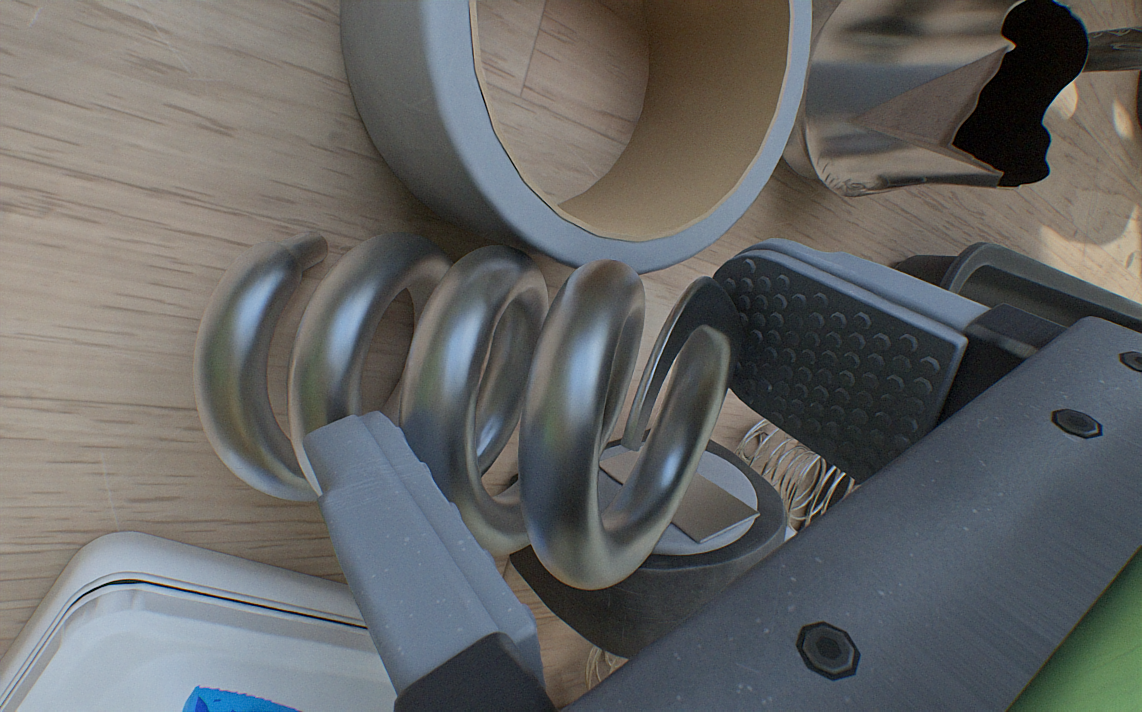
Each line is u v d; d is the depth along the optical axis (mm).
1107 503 61
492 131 108
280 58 129
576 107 170
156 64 118
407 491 75
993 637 51
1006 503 61
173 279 129
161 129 121
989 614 52
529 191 115
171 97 121
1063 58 186
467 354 101
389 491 74
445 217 151
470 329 102
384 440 83
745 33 149
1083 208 380
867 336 107
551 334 97
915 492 63
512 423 151
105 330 126
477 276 108
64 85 112
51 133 113
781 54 142
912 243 284
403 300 158
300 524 160
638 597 156
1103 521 59
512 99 159
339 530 71
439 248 136
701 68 163
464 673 55
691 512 167
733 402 245
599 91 172
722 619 53
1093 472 64
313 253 133
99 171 118
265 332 116
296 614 146
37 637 122
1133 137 392
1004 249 259
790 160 220
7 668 125
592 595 163
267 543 157
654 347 94
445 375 99
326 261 145
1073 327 85
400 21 104
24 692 112
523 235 118
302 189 138
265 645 131
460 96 103
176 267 129
